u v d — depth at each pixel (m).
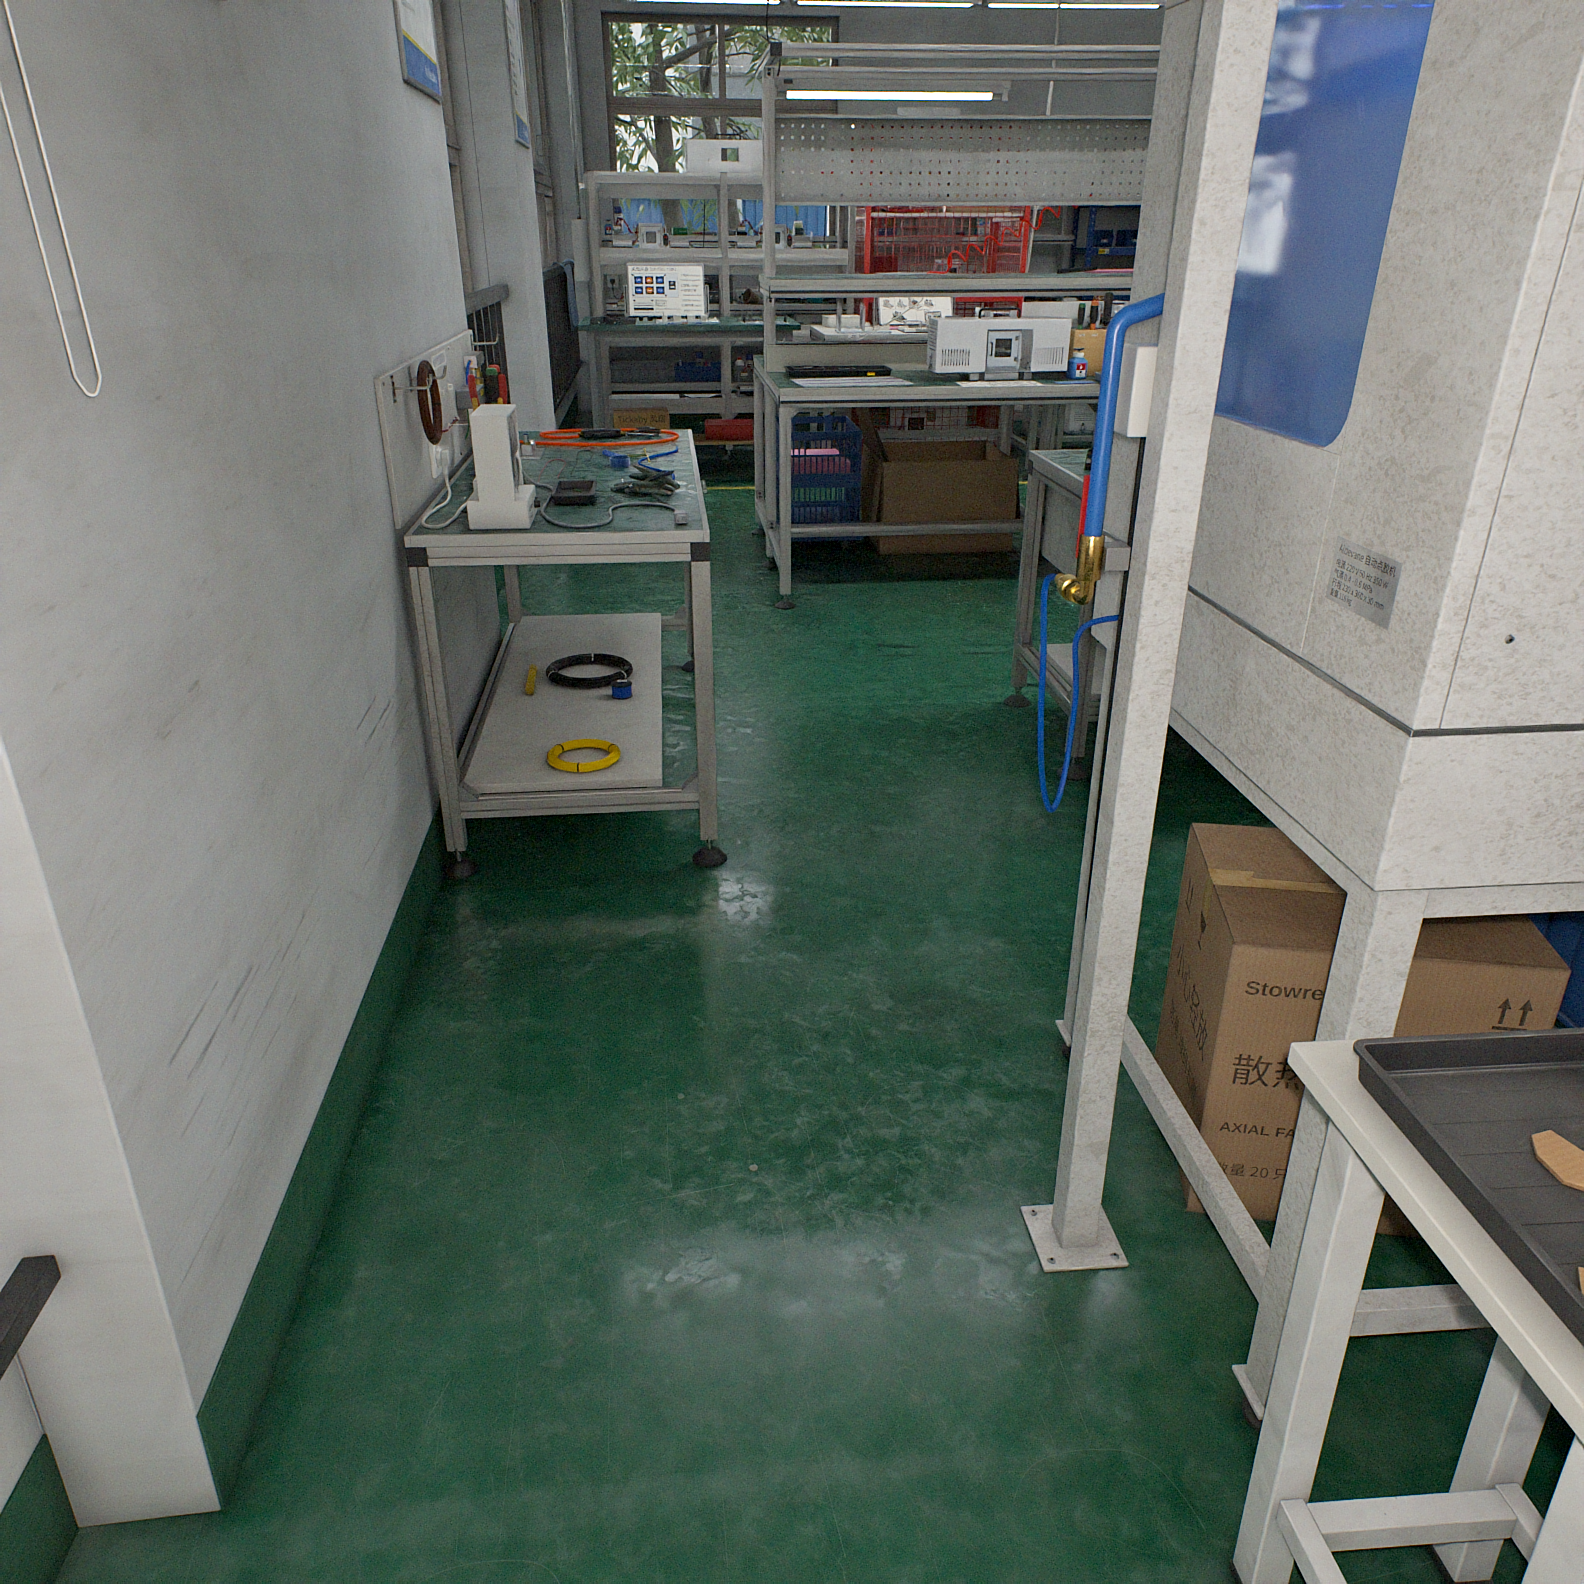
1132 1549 1.332
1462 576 0.996
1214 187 1.146
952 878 2.692
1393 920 1.160
